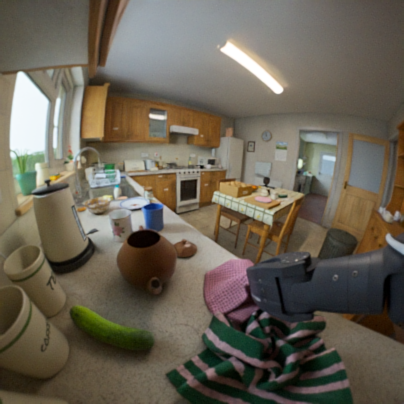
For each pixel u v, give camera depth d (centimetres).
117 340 12.2
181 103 281.3
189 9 48.9
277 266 15.4
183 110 258.6
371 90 71.1
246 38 81.7
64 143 104.1
